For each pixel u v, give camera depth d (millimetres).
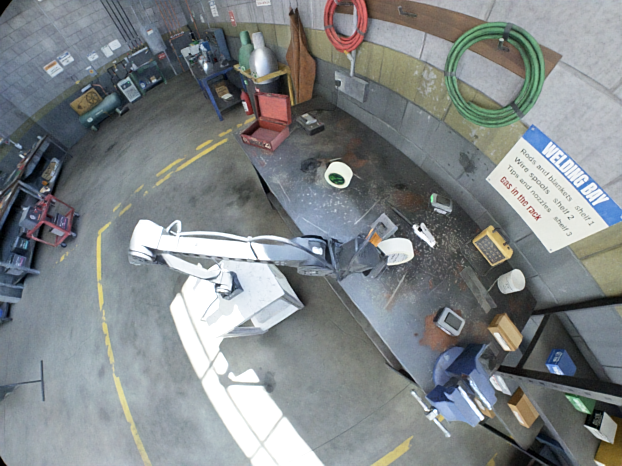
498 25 264
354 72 901
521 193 534
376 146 1028
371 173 942
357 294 707
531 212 526
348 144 1037
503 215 657
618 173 229
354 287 718
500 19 275
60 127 2986
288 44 1139
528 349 517
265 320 1334
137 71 3620
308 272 407
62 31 1733
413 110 775
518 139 452
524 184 507
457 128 645
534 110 356
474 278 683
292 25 872
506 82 379
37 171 2345
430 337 623
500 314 599
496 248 611
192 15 2622
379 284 719
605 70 166
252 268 887
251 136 1005
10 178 1526
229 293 726
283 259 380
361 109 1062
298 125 1106
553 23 194
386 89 818
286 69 1329
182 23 3383
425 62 565
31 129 2270
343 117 1156
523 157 464
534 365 468
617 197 248
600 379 374
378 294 703
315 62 1081
